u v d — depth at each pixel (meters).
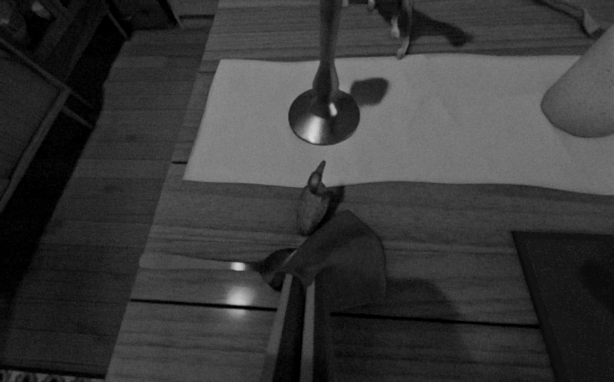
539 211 0.222
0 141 0.875
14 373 0.829
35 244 1.021
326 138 0.260
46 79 1.016
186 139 0.282
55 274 0.963
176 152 0.275
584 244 0.205
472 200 0.230
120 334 0.203
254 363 0.189
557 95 0.243
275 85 0.305
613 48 0.191
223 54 0.337
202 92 0.311
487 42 0.313
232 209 0.243
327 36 0.179
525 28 0.319
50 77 1.012
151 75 1.395
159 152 1.170
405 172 0.245
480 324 0.191
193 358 0.193
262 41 0.343
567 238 0.207
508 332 0.186
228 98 0.301
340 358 0.187
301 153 0.262
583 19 0.306
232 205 0.244
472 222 0.222
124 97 1.337
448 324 0.191
